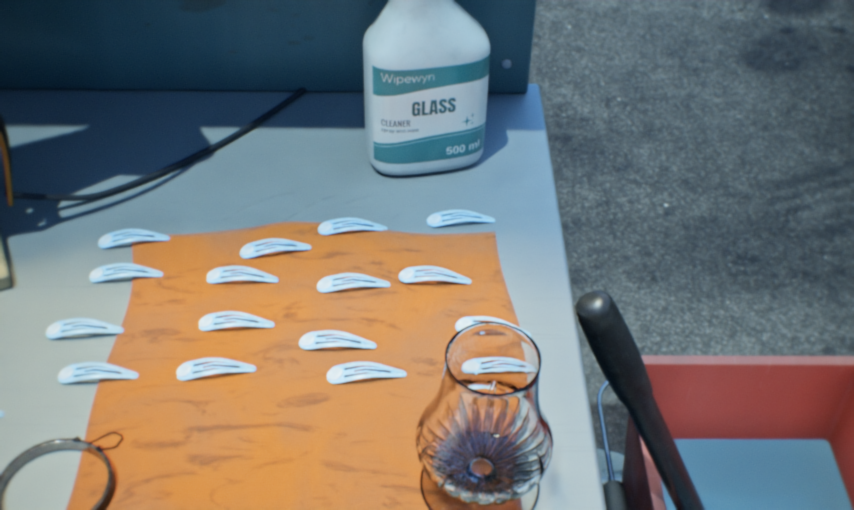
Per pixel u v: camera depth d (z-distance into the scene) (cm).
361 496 62.9
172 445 65.3
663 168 239.7
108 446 65.1
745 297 210.6
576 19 285.4
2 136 74.6
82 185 83.2
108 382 68.7
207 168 85.0
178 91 92.6
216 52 90.1
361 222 79.9
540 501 63.0
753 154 244.1
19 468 63.9
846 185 236.6
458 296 75.0
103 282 75.5
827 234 224.6
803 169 240.5
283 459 64.7
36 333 71.9
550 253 78.6
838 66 271.3
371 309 74.0
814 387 103.9
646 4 291.8
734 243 222.0
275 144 87.4
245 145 87.3
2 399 67.7
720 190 234.5
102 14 87.6
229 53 90.1
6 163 75.6
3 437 65.6
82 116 89.7
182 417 66.9
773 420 106.6
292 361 70.4
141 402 67.6
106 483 63.2
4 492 62.7
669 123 252.2
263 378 69.3
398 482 63.7
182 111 90.5
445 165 84.2
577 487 63.8
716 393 104.2
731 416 106.2
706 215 228.3
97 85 92.0
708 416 106.1
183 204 81.8
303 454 65.0
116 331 71.7
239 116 90.1
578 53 273.3
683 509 88.7
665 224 225.9
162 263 76.8
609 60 271.3
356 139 88.1
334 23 88.4
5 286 74.5
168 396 68.1
